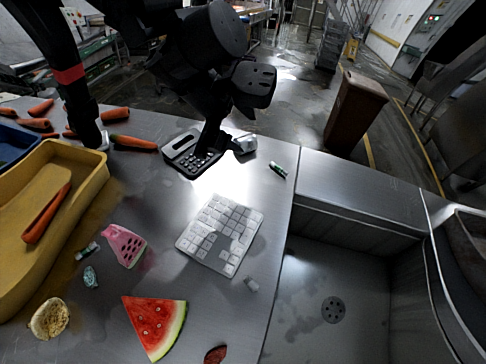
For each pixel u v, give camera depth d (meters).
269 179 0.465
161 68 0.183
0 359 0.207
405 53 4.580
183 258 0.340
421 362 0.312
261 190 0.444
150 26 0.158
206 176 0.455
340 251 0.577
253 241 0.371
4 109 0.554
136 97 2.284
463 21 4.537
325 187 0.466
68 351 0.214
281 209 0.418
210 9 0.127
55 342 0.218
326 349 0.403
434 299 0.328
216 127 0.264
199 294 0.306
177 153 0.470
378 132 2.290
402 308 0.412
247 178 0.462
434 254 0.372
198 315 0.285
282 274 0.527
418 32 4.076
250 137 0.482
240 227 0.376
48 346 0.215
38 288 0.255
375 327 0.431
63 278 0.280
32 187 0.382
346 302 0.482
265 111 2.244
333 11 4.138
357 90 1.359
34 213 0.342
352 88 1.363
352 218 0.459
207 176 0.456
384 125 2.444
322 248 0.581
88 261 0.310
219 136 0.259
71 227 0.331
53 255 0.285
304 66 3.459
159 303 0.272
